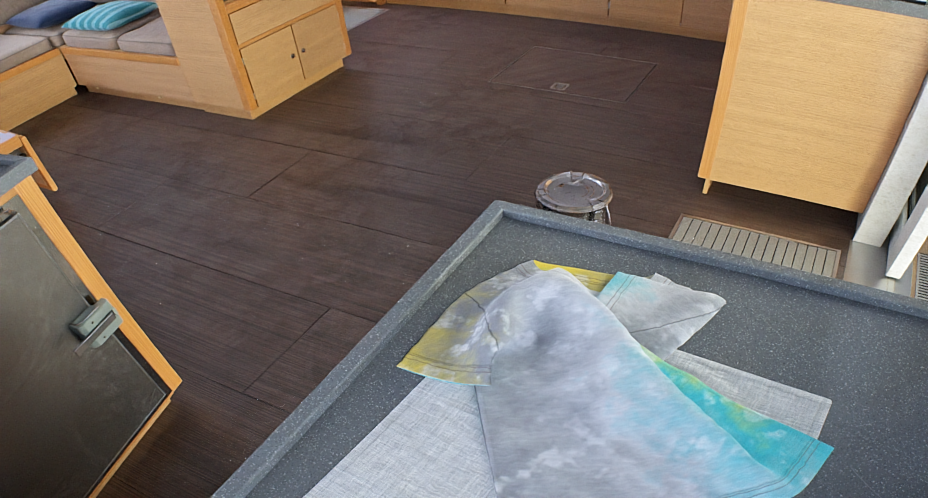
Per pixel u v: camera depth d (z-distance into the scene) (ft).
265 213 7.791
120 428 4.783
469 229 2.743
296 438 2.020
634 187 7.728
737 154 6.939
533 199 7.658
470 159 8.419
